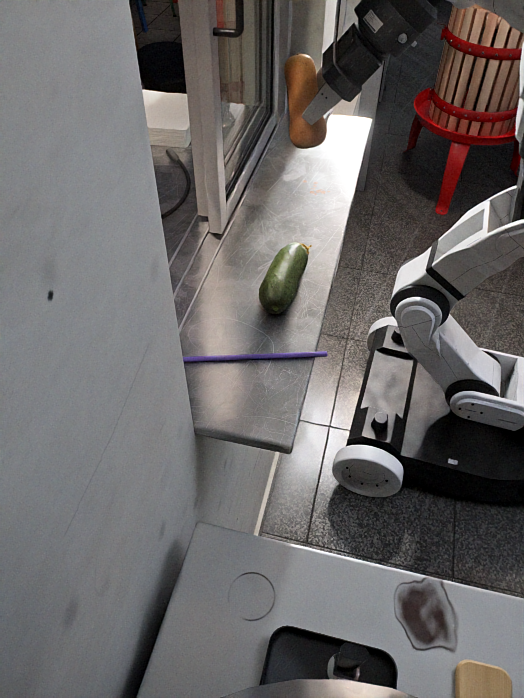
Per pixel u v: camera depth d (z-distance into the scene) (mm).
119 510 480
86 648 462
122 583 522
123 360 430
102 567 465
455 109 2409
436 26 4279
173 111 1147
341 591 615
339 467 1594
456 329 1505
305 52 1132
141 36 4137
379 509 1641
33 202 281
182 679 557
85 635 454
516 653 572
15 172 262
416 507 1644
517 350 2054
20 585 337
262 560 638
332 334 2108
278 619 596
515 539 1577
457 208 2654
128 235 397
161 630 589
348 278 2319
